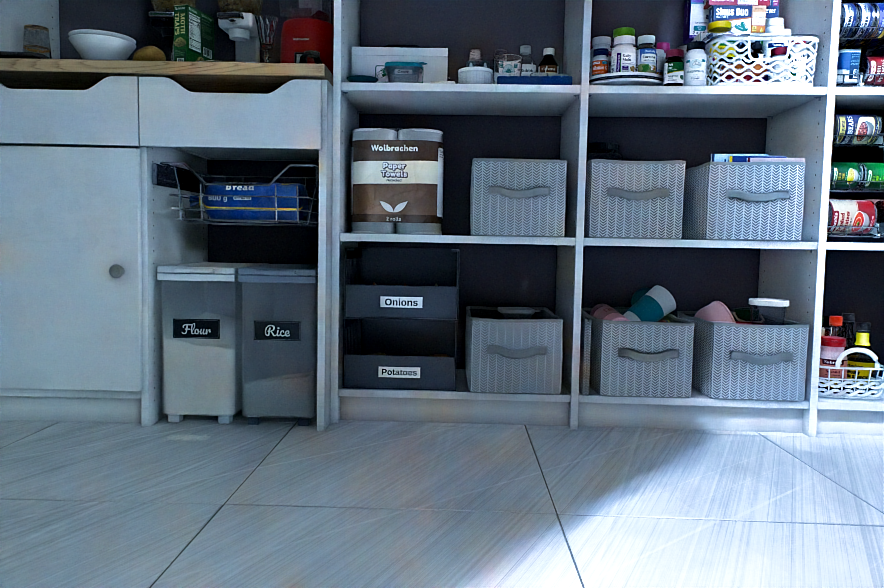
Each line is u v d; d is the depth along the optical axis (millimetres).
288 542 1182
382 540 1196
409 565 1106
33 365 1853
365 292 1934
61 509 1310
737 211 1867
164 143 1805
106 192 1818
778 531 1273
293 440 1774
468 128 2235
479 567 1104
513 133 2231
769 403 1911
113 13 2245
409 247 2265
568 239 1898
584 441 1816
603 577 1081
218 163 2266
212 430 1856
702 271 2242
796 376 1893
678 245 1891
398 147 1951
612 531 1254
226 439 1776
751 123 2208
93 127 1808
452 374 1941
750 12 2048
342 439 1791
